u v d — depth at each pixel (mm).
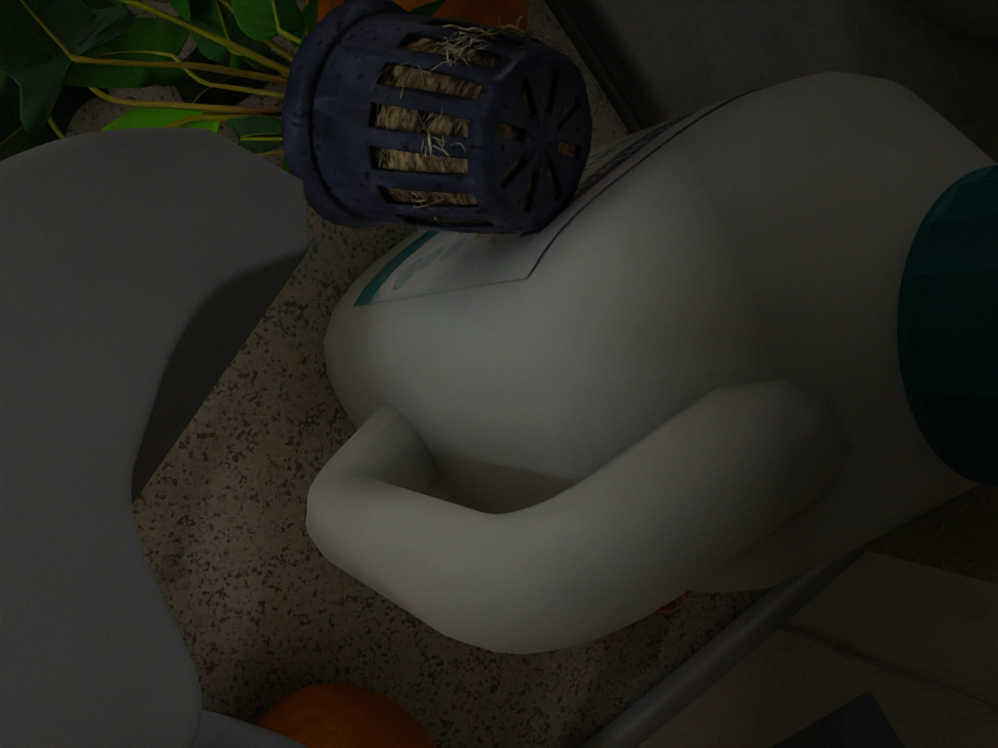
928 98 350
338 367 310
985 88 348
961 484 130
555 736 355
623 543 144
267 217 83
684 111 353
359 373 289
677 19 346
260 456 336
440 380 228
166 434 93
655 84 351
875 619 300
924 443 125
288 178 98
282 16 216
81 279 59
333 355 313
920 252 116
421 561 180
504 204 182
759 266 138
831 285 129
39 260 59
